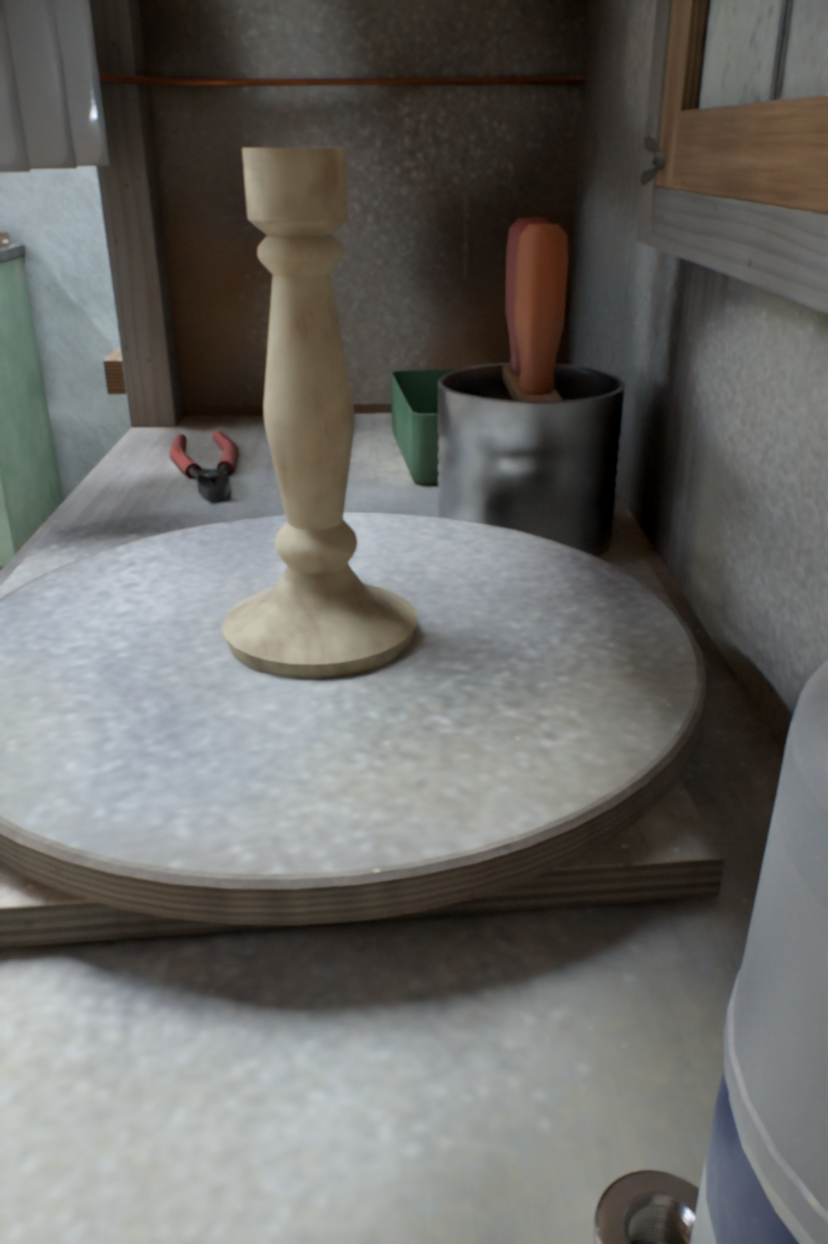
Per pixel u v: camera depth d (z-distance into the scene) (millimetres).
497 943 344
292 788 345
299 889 302
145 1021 315
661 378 650
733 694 499
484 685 409
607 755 362
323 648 416
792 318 435
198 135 909
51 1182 266
